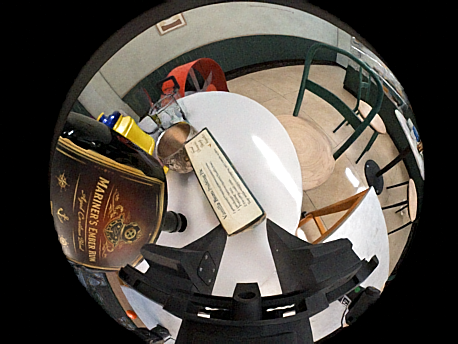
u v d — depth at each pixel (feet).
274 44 4.359
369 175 2.237
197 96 1.061
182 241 0.570
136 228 0.221
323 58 5.546
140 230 0.235
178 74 1.763
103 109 2.314
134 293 0.546
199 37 2.949
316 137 1.558
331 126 3.216
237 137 0.739
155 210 0.274
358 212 0.551
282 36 3.696
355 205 0.638
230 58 4.821
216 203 0.311
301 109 3.704
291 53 5.168
